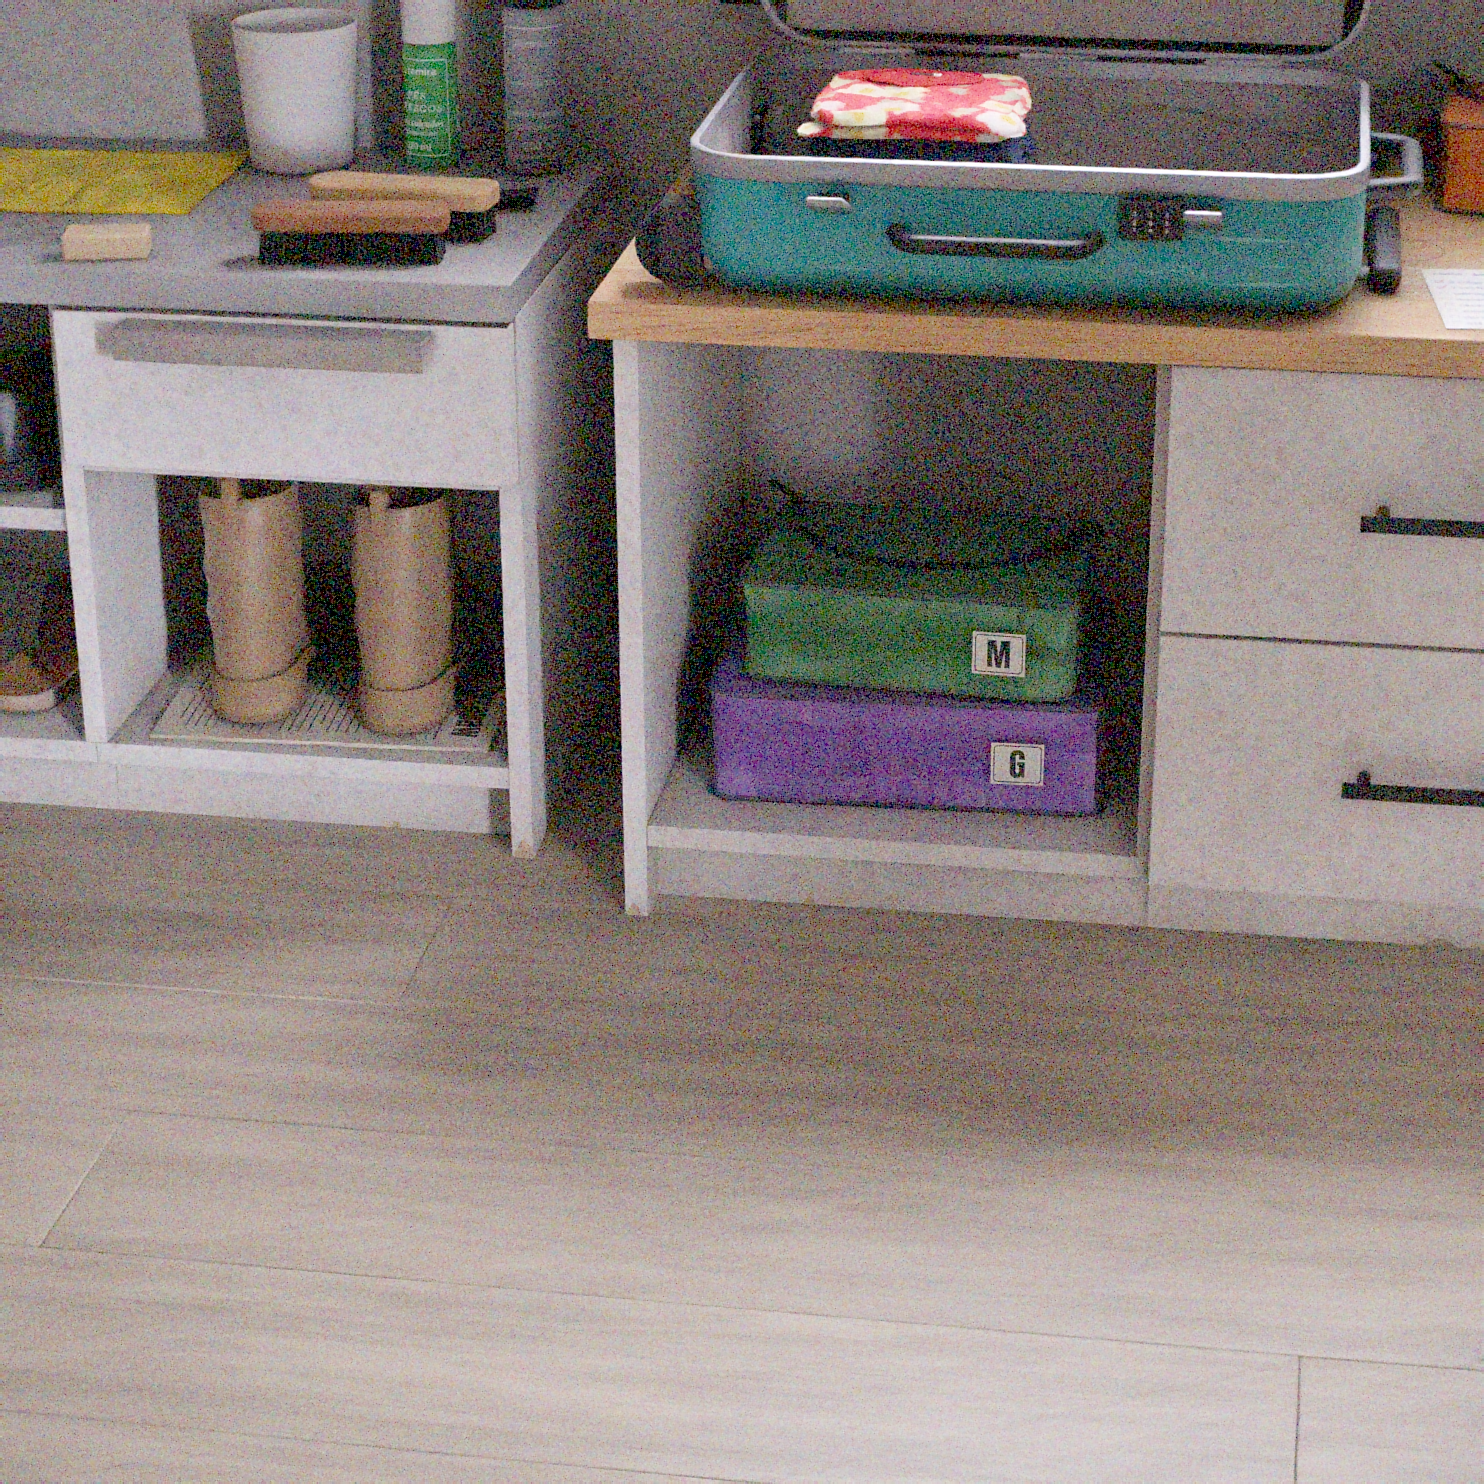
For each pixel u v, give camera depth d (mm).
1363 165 2379
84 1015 2532
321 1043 2491
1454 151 2643
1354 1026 2505
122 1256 2229
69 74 2983
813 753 2661
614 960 2608
